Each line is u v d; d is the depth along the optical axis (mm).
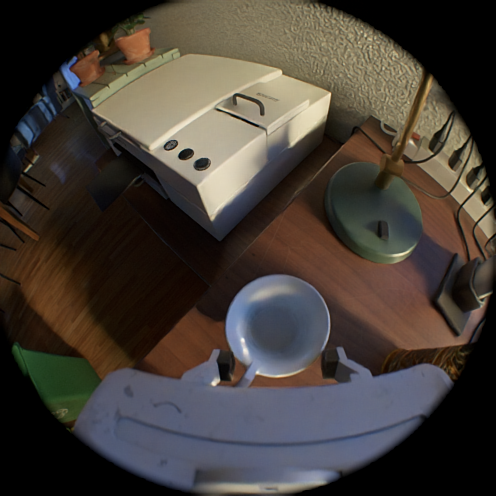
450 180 260
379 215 245
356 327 222
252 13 318
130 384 99
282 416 80
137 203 466
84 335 952
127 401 85
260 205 434
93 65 461
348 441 58
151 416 78
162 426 73
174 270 1062
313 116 368
